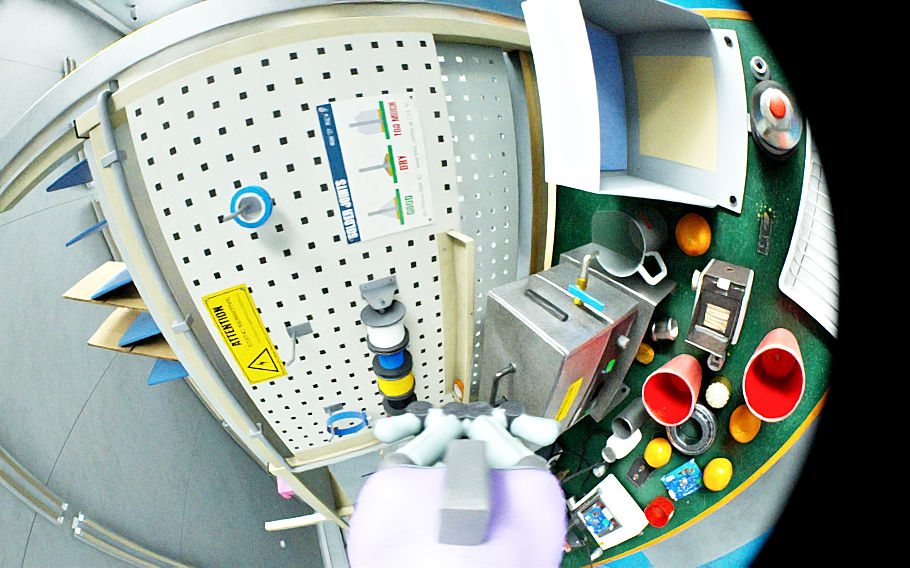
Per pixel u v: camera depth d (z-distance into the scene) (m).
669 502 0.235
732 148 0.108
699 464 0.192
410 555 0.060
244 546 1.845
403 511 0.078
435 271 0.475
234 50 0.250
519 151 0.500
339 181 0.369
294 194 0.362
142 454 1.326
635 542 0.294
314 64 0.287
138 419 1.447
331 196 0.377
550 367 0.281
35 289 0.819
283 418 0.545
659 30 0.119
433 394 0.629
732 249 0.155
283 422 0.551
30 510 0.322
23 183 0.225
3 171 0.177
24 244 0.748
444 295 0.501
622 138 0.278
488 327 0.413
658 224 0.262
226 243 0.366
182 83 0.249
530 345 0.314
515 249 0.571
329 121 0.328
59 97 0.181
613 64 0.217
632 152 0.288
